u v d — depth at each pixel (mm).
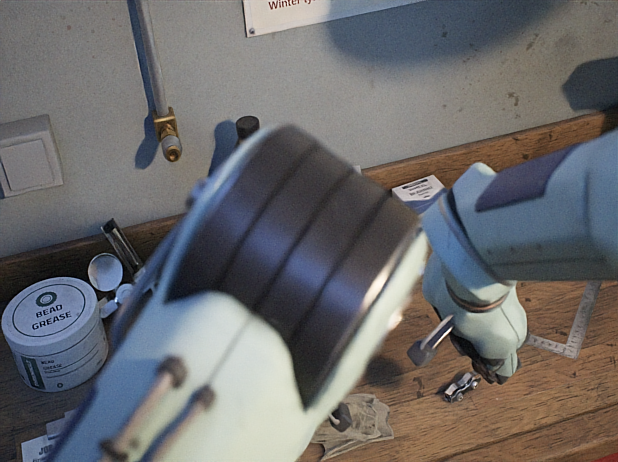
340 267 335
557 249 466
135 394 337
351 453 1027
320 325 334
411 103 1341
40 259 1269
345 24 1234
